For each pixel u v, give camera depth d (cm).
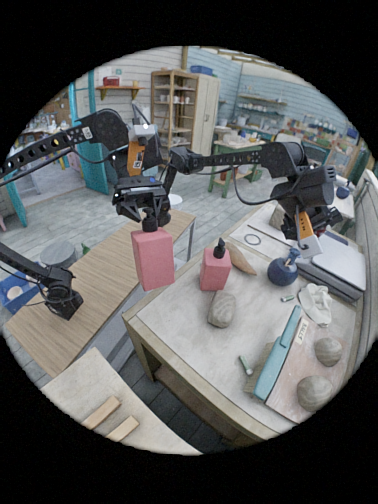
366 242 87.1
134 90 256.3
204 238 209.7
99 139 32.5
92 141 33.5
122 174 37.4
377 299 51.4
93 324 63.0
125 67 221.5
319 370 41.2
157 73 252.7
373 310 50.6
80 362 35.6
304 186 32.3
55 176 311.9
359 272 60.3
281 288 62.8
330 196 31.3
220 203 279.4
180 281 61.1
